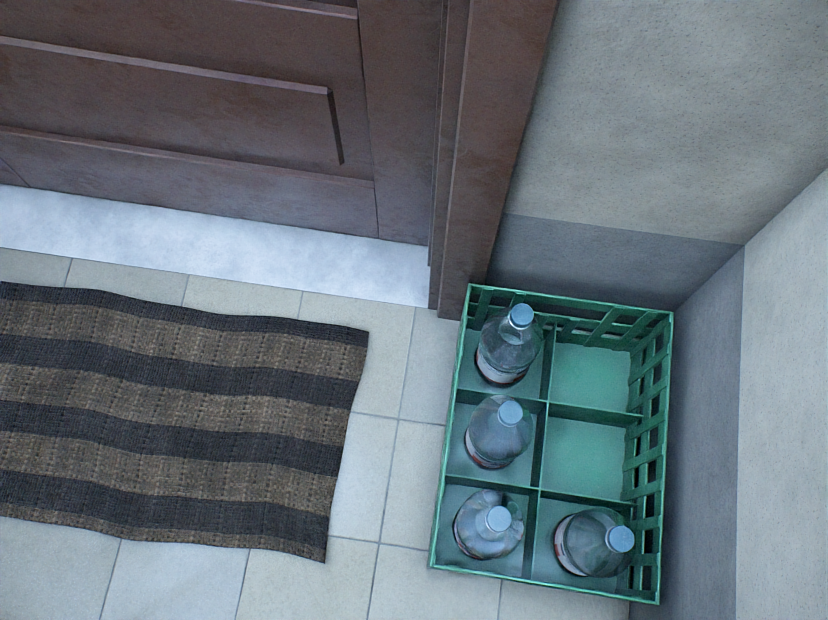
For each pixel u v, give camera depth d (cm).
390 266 151.3
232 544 136.1
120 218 153.0
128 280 149.7
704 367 113.6
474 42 70.8
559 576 135.6
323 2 91.8
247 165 132.4
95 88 116.2
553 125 84.5
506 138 84.9
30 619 133.6
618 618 134.8
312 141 120.9
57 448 140.5
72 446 140.7
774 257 95.1
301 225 151.2
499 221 104.8
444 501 138.6
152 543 136.9
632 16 67.6
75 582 135.1
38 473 139.2
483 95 78.1
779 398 88.3
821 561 75.4
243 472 139.7
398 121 110.8
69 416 142.1
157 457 140.2
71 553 136.4
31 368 144.2
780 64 71.0
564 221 105.8
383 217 142.0
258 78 108.0
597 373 145.3
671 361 129.8
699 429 112.2
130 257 150.9
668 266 115.0
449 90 80.7
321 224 149.3
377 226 146.5
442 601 135.0
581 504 138.9
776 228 95.9
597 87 77.3
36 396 143.0
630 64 73.4
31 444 140.7
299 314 148.3
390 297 149.5
